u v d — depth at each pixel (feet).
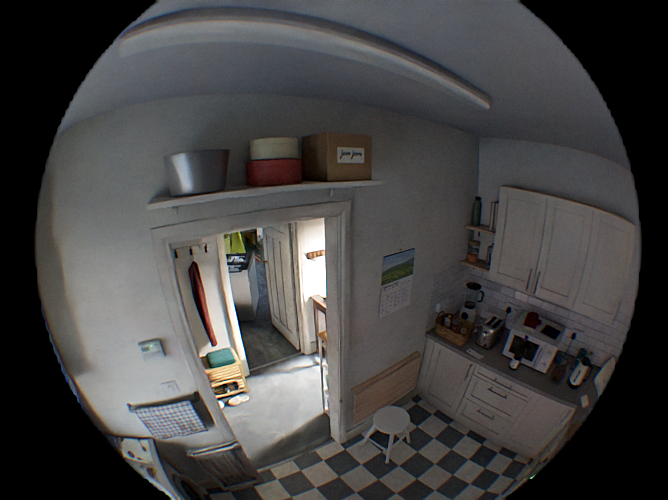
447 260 6.828
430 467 5.098
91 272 2.299
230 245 22.946
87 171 2.006
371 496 4.356
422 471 5.010
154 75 1.609
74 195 1.933
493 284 7.118
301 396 8.292
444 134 5.620
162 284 2.962
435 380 7.136
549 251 4.696
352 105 4.050
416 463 5.348
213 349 8.157
